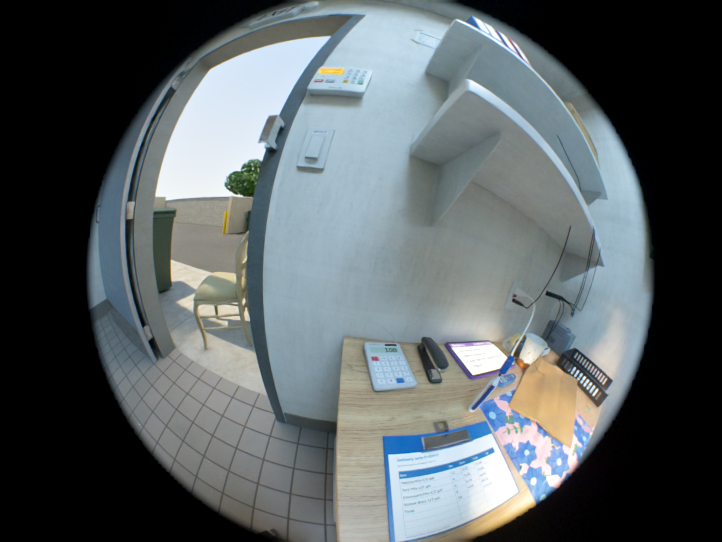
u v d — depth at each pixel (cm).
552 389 22.0
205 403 43.9
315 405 55.7
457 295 46.0
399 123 31.7
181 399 33.5
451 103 13.5
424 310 46.2
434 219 36.9
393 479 10.7
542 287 48.3
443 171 33.7
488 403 24.7
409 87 27.6
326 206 36.6
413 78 26.3
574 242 31.9
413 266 42.3
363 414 22.6
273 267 39.2
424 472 11.6
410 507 5.7
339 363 49.1
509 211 40.2
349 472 11.6
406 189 36.9
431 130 21.7
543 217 33.4
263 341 44.0
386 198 37.2
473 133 17.9
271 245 37.6
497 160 22.1
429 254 41.8
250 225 34.8
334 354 47.9
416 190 37.1
